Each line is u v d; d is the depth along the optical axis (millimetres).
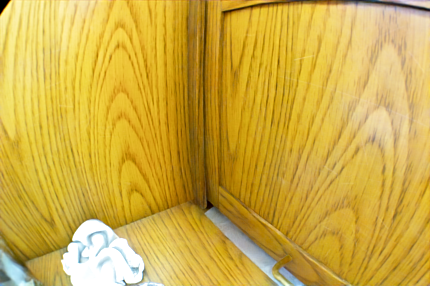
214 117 351
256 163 311
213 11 267
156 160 395
